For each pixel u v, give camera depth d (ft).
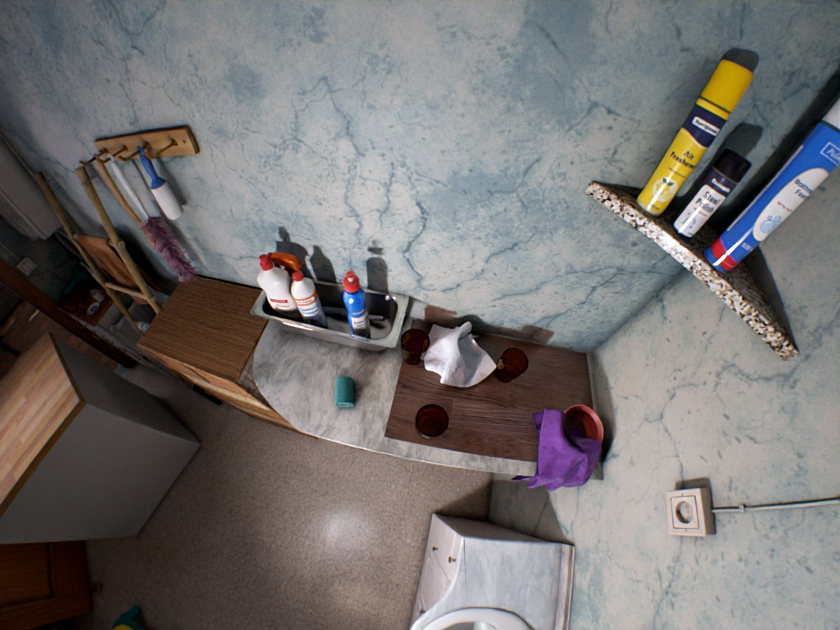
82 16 0.779
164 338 2.565
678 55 0.732
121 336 3.912
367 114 1.349
